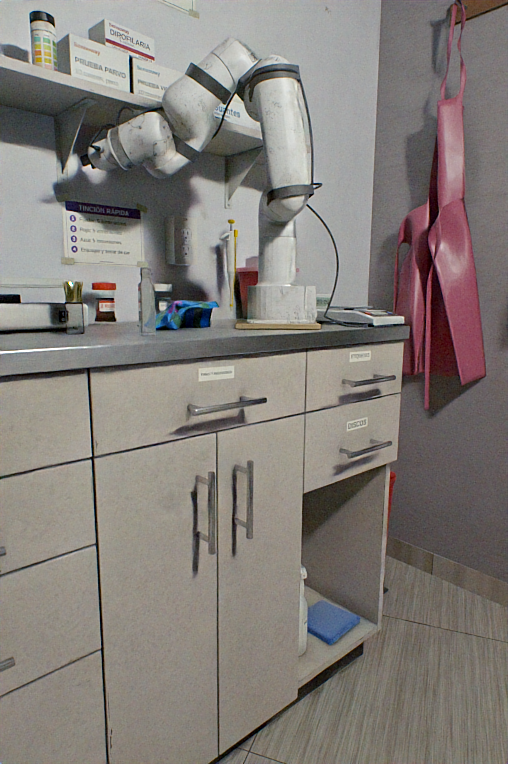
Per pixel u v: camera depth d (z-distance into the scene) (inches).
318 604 56.38
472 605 65.22
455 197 61.10
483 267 62.46
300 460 40.72
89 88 37.41
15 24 40.30
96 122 44.27
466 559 68.38
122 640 31.82
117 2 45.33
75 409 27.78
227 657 38.23
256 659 40.44
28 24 40.90
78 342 29.01
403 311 66.91
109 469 29.63
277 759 43.38
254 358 35.97
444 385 67.91
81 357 27.08
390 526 76.79
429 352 60.98
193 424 33.21
